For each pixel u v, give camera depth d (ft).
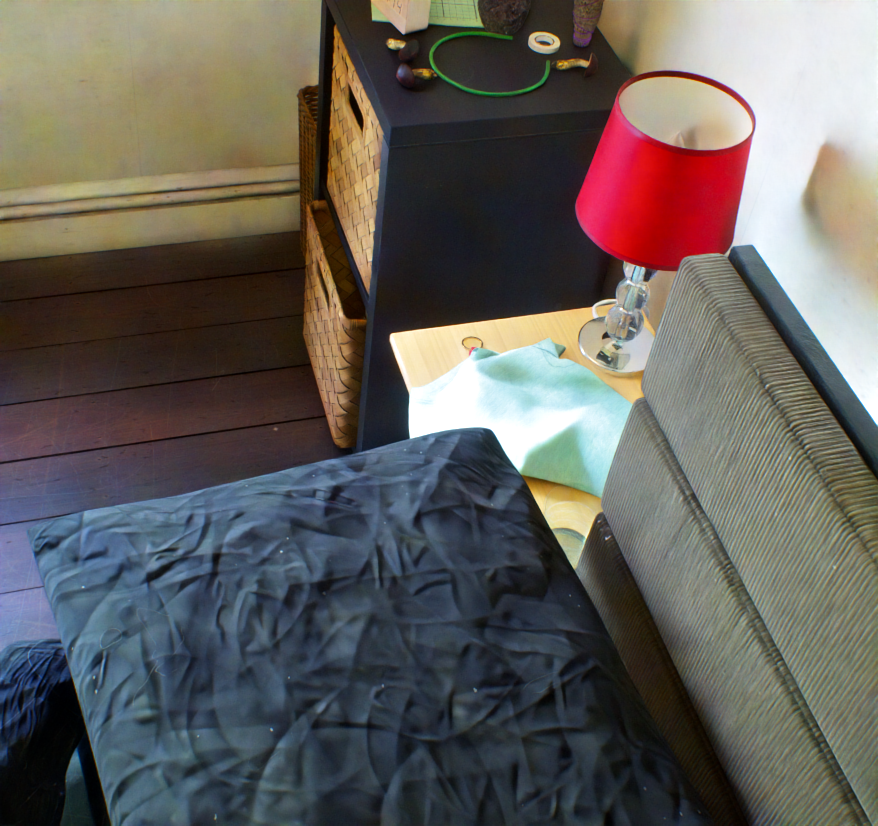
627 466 3.648
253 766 2.879
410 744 2.987
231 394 7.756
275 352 8.046
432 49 5.993
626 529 3.713
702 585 3.282
